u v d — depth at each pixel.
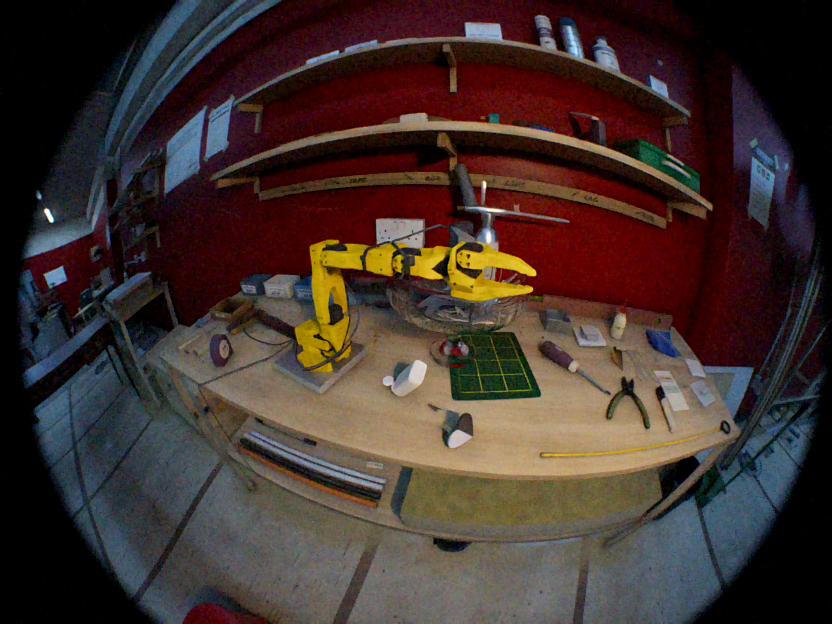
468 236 0.341
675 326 0.734
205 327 0.695
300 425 0.418
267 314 0.758
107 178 0.868
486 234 0.666
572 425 0.414
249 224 0.943
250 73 0.566
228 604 0.266
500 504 0.589
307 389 0.500
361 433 0.416
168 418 1.114
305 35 0.469
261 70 0.564
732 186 0.274
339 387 0.512
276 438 0.916
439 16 0.408
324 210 0.858
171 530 0.438
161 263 1.246
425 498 0.620
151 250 1.231
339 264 0.391
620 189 0.604
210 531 0.584
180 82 0.504
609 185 0.612
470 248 0.313
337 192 0.819
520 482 0.646
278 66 0.561
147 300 1.085
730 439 0.222
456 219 0.790
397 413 0.459
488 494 0.622
